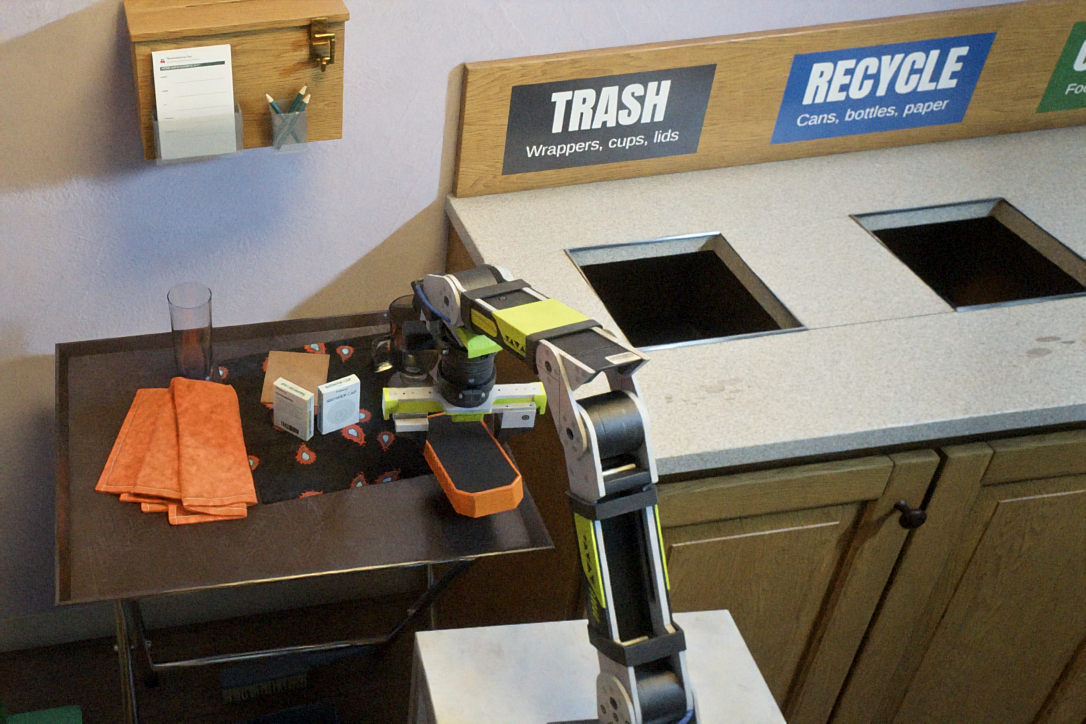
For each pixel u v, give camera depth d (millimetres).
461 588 1993
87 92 1594
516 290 1237
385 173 1741
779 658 1614
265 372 1678
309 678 2159
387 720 2085
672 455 1320
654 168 1782
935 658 1667
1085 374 1402
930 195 1718
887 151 1820
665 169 1786
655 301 1953
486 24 1624
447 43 1632
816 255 1611
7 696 2155
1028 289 1794
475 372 1325
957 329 1475
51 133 1621
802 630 1591
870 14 1708
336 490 1489
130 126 1633
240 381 1664
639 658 1071
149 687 2149
